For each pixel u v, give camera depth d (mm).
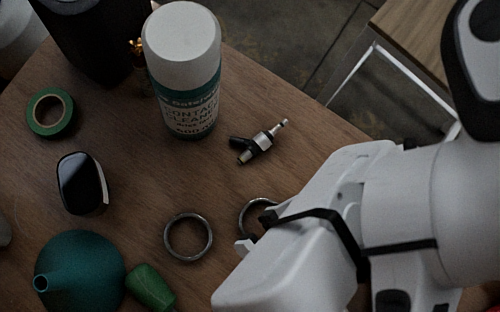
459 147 210
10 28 540
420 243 203
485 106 182
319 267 249
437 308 222
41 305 436
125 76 485
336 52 1429
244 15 1428
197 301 455
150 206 473
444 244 198
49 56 501
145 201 474
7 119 478
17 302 434
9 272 440
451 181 201
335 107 1383
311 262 246
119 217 467
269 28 1425
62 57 502
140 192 476
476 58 189
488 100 181
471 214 189
